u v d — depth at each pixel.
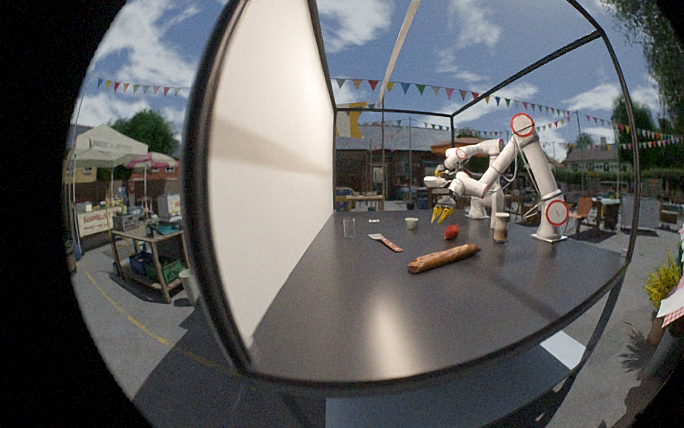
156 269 0.857
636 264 1.228
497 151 1.442
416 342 0.314
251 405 0.448
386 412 0.446
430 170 12.045
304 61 0.675
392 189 12.441
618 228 2.916
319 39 0.790
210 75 0.157
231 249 0.277
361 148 11.647
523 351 0.294
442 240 0.995
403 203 10.070
